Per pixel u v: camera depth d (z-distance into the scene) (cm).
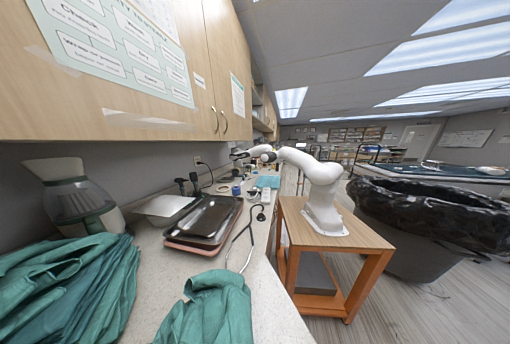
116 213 37.0
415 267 68.7
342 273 84.6
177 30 33.5
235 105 73.0
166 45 30.8
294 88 175.9
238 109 77.8
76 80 18.2
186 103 37.9
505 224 44.9
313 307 60.4
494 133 324.2
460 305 67.5
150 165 55.7
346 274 84.0
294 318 22.1
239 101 78.5
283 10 70.7
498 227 45.3
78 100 18.5
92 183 32.8
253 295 25.5
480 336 56.9
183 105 36.9
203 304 19.3
